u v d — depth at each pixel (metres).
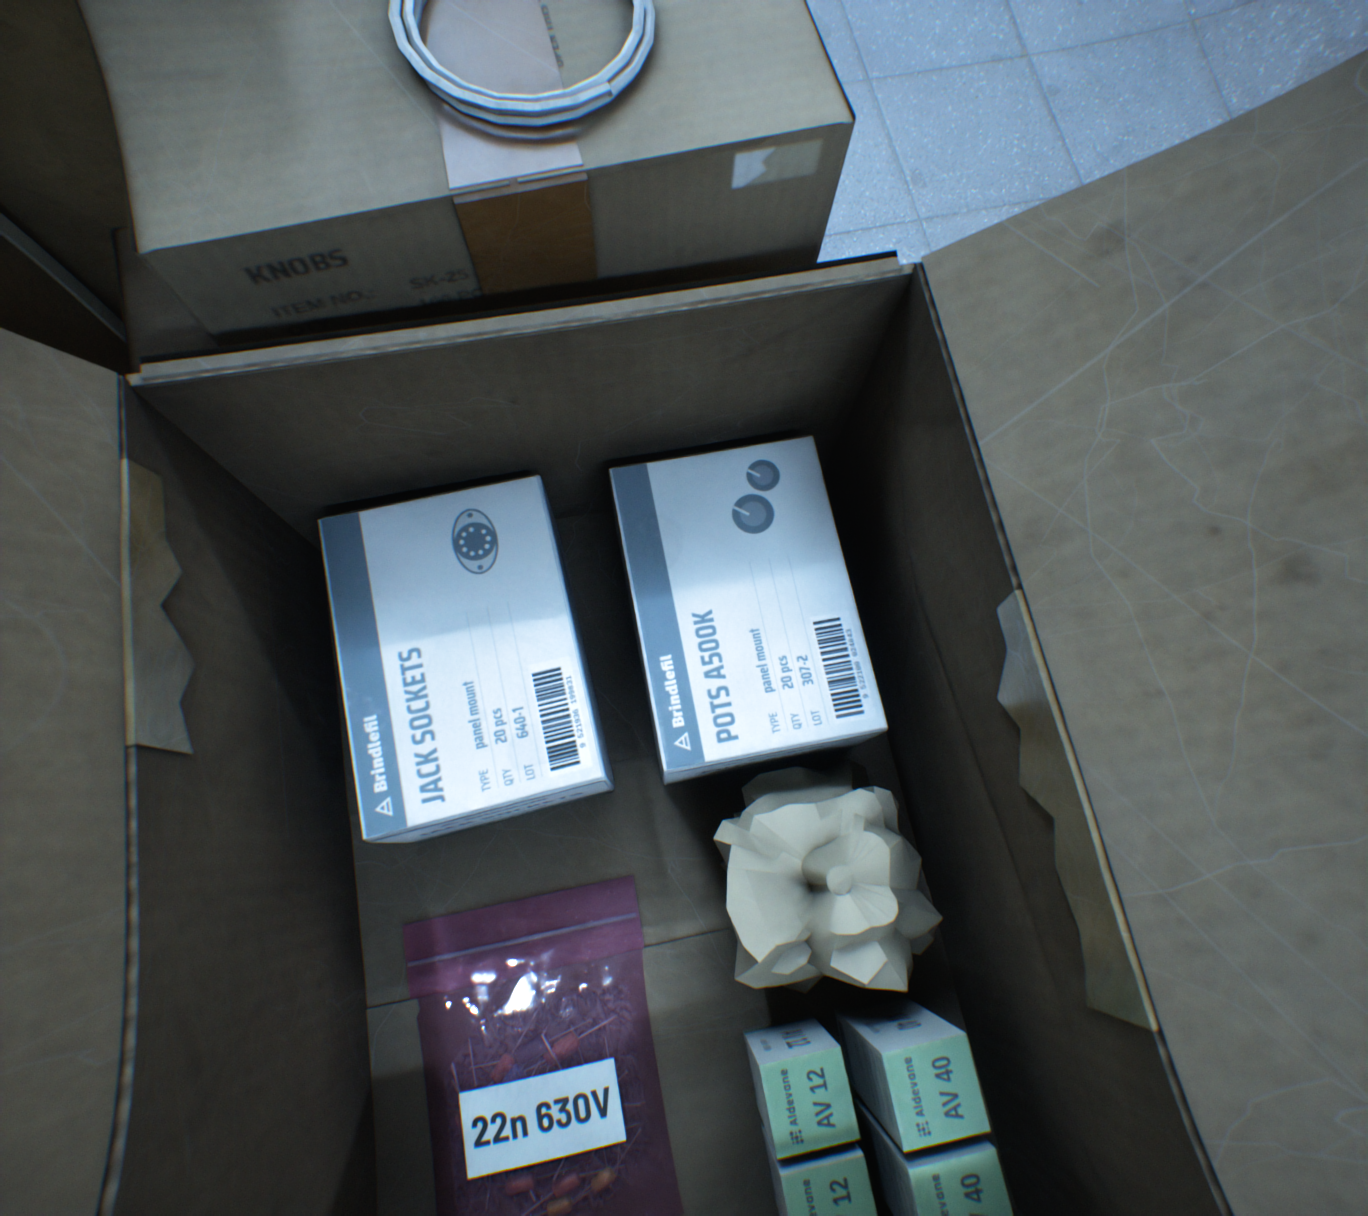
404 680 0.332
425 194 0.304
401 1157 0.348
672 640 0.341
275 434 0.307
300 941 0.312
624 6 0.331
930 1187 0.282
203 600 0.287
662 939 0.376
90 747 0.223
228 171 0.303
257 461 0.323
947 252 0.281
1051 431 0.258
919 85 1.011
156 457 0.273
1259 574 0.230
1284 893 0.217
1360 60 0.242
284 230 0.300
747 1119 0.358
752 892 0.322
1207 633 0.233
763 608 0.347
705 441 0.379
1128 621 0.241
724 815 0.392
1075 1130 0.283
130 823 0.227
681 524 0.355
